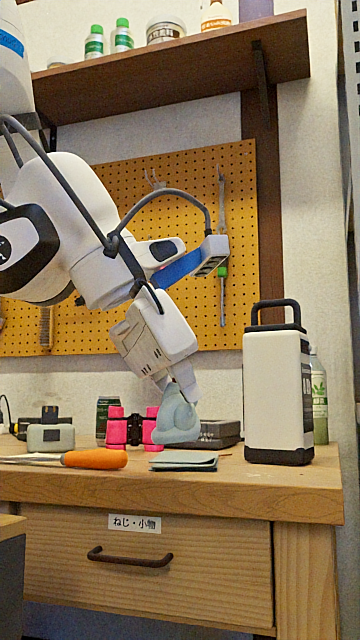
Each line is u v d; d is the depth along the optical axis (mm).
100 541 645
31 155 627
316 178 1230
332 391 1142
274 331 748
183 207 1307
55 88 1317
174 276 565
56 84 1300
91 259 518
